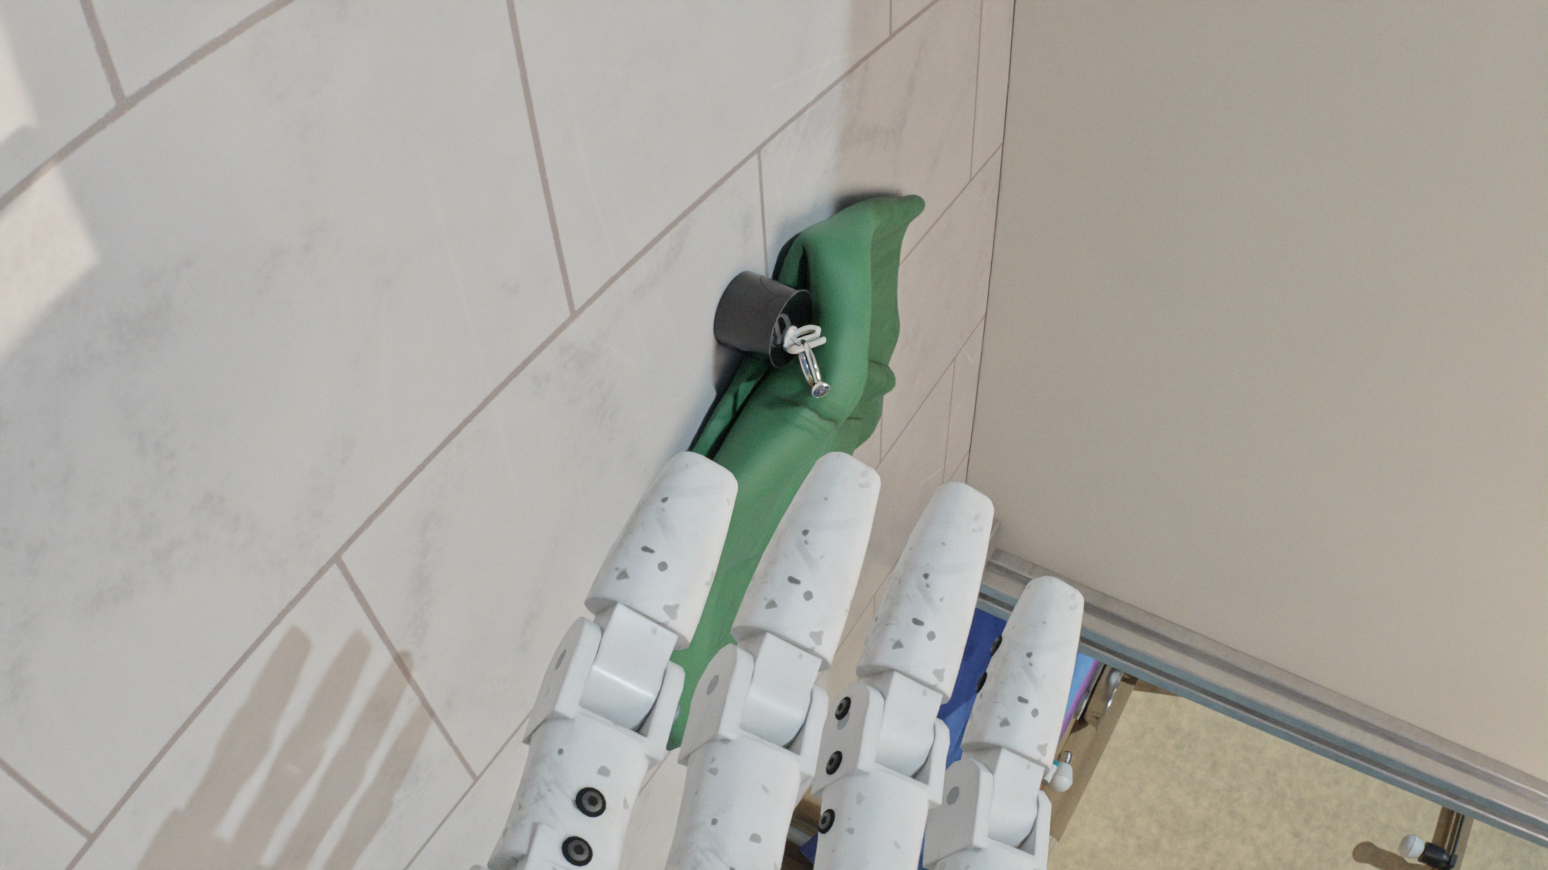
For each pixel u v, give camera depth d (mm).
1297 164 540
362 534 281
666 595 132
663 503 137
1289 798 1744
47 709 194
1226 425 698
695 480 139
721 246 396
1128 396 730
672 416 414
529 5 257
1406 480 637
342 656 290
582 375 349
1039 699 156
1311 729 797
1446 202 498
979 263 693
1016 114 623
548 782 114
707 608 484
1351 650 769
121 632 211
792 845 1778
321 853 308
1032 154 638
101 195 170
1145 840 1730
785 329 411
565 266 318
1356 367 606
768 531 473
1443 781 746
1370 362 597
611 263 339
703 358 418
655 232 354
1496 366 542
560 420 348
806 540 147
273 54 194
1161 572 833
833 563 147
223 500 230
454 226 269
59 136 156
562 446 355
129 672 216
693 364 412
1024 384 777
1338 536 704
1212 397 689
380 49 220
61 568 190
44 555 185
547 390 335
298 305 231
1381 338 581
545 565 372
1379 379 601
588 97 295
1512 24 407
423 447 292
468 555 329
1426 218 512
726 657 141
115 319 185
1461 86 448
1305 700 816
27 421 172
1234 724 1848
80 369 180
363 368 259
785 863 1691
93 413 187
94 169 166
